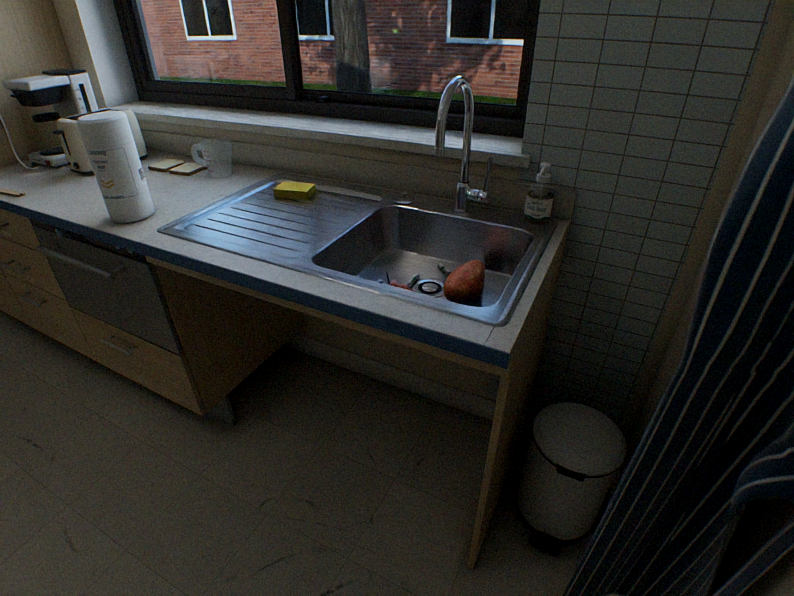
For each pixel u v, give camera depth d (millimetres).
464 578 1251
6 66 1653
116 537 1349
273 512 1426
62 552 1304
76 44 1792
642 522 608
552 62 1051
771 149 366
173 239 1135
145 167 1660
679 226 1098
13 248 1642
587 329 1361
